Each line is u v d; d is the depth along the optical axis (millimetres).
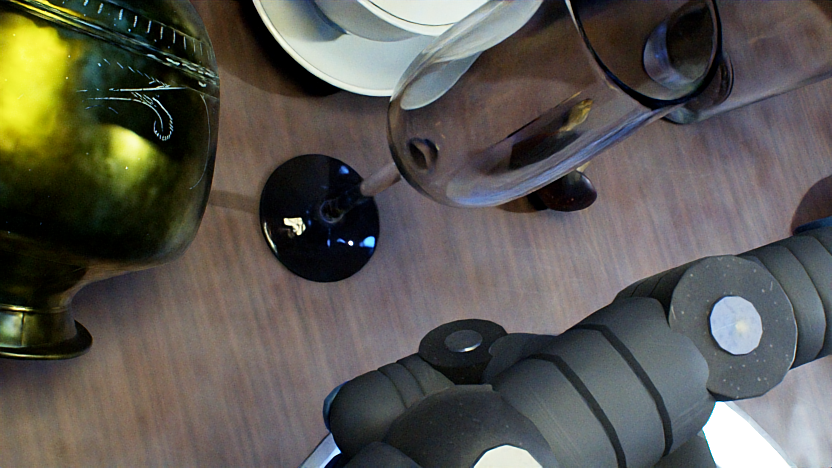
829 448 583
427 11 422
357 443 217
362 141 484
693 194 580
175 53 315
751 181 604
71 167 291
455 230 498
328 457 437
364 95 491
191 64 322
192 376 419
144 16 307
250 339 435
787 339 175
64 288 332
